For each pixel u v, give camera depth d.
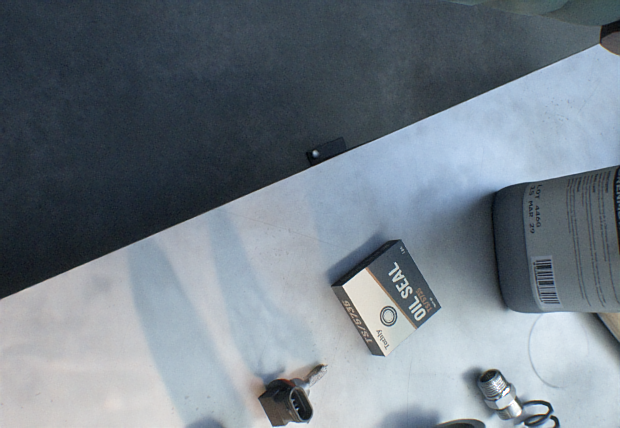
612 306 0.552
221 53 1.500
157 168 1.419
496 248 0.648
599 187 0.554
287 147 1.542
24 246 1.304
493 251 0.652
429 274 0.621
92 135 1.373
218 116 1.483
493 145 0.665
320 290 0.576
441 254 0.628
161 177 1.420
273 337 0.555
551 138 0.695
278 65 1.553
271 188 0.567
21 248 1.301
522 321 0.658
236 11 1.524
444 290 0.626
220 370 0.535
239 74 1.512
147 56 1.433
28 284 1.300
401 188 0.618
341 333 0.580
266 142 1.523
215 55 1.494
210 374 0.531
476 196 0.651
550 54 1.886
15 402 0.476
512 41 1.836
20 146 1.318
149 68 1.433
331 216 0.587
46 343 0.487
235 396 0.538
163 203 1.417
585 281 0.566
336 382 0.574
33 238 1.311
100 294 0.504
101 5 1.406
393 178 0.616
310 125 1.571
